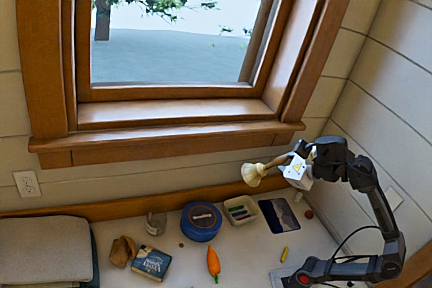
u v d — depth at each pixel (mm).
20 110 573
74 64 645
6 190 697
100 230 893
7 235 641
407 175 748
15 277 564
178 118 780
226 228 1016
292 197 1222
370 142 883
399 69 742
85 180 796
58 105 589
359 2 728
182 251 900
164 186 951
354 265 655
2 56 476
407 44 698
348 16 751
